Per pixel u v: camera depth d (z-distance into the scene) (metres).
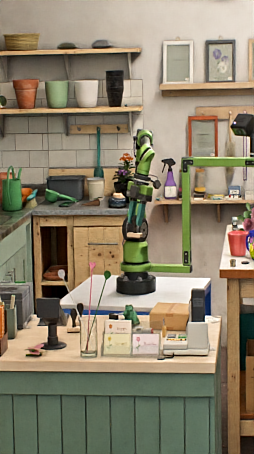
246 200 7.460
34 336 4.052
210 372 3.679
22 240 6.940
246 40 7.518
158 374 3.710
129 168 7.604
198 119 7.570
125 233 4.587
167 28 7.574
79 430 3.776
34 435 3.799
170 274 7.780
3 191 7.229
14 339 4.018
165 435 3.741
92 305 4.407
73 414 3.772
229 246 5.668
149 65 7.620
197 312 3.761
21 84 7.543
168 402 3.726
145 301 4.443
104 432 3.766
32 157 7.792
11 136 7.792
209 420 3.726
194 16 7.541
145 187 4.265
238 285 5.388
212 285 7.752
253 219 5.853
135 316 4.118
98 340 3.975
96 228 7.161
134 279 4.583
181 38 7.570
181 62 7.559
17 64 7.732
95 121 7.706
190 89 7.589
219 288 7.749
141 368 3.706
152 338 3.780
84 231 7.174
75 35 7.658
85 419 3.770
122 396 3.743
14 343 3.966
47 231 7.681
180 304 4.200
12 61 7.734
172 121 7.647
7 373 3.775
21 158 7.802
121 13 7.600
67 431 3.782
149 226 7.757
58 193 7.509
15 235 6.743
